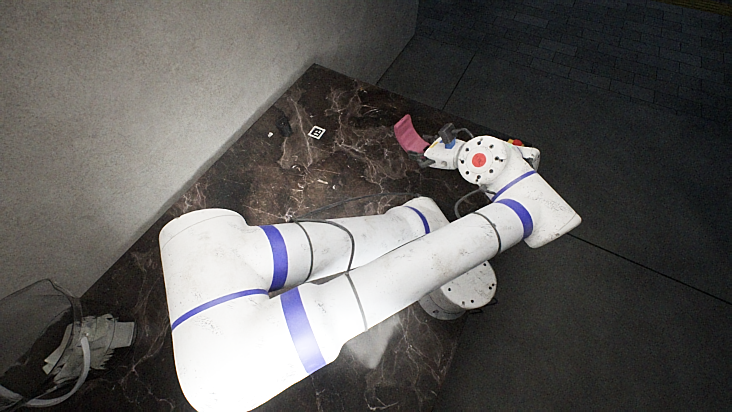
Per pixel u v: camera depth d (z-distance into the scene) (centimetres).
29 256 86.0
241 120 138.8
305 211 109.4
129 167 100.9
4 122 69.5
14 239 81.0
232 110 131.1
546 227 45.2
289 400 80.3
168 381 83.6
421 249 39.7
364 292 35.1
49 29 69.4
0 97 67.1
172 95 103.3
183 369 28.7
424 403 78.9
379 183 114.4
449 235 41.4
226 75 120.0
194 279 32.1
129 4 80.9
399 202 109.9
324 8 157.4
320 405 79.5
